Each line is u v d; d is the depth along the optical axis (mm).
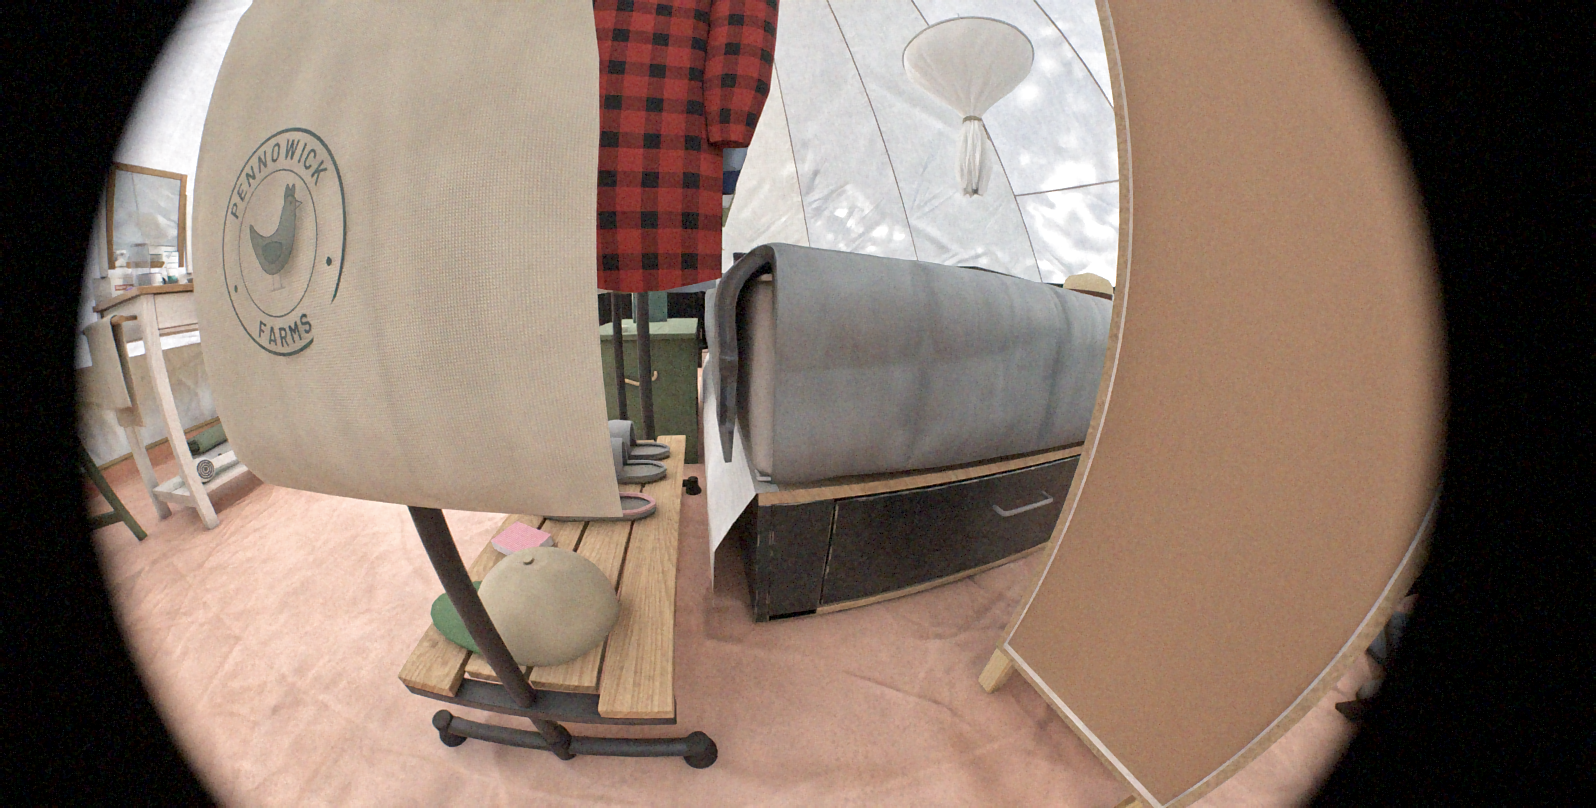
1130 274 237
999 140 1423
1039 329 455
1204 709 107
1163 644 171
